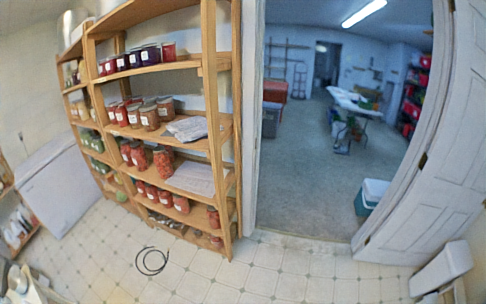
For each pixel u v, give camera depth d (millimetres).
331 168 2175
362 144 2766
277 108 2555
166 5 517
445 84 365
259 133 900
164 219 1163
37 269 480
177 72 804
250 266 1121
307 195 1772
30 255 536
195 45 702
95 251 1003
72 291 562
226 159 997
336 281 929
